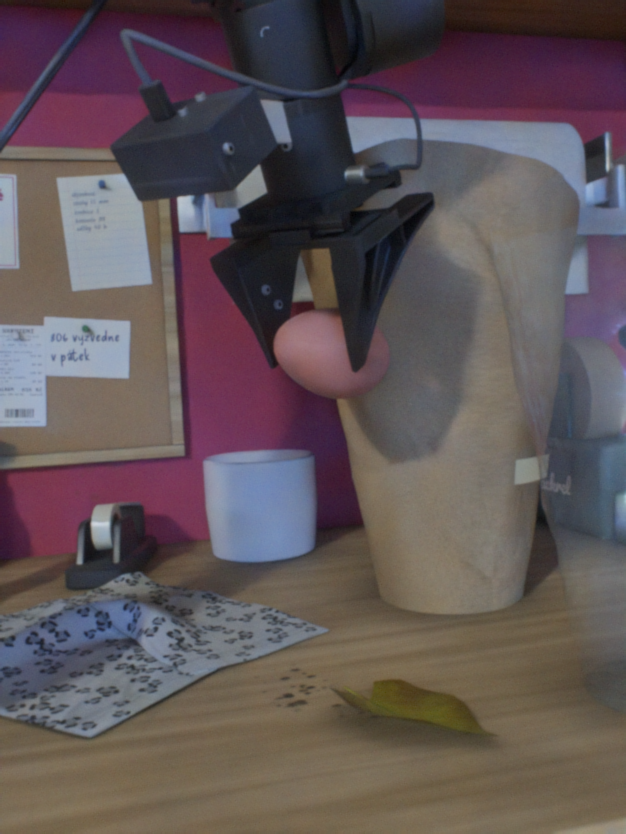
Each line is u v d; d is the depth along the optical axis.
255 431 1.006
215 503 0.865
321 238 0.442
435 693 0.481
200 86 0.974
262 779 0.394
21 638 0.588
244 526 0.848
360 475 0.670
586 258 0.941
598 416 0.918
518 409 0.612
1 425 0.921
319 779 0.391
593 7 0.998
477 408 0.603
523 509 0.644
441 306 0.584
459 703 0.461
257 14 0.407
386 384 0.615
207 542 0.973
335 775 0.394
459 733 0.433
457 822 0.348
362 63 0.443
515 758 0.402
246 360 1.000
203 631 0.618
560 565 0.779
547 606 0.650
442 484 0.617
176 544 0.970
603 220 0.899
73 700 0.497
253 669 0.543
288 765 0.407
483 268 0.582
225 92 0.382
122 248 0.946
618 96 1.112
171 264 0.958
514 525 0.638
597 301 1.116
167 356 0.961
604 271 1.117
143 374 0.959
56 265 0.930
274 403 1.011
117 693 0.505
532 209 0.583
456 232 0.576
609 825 0.342
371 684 0.507
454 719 0.446
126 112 0.954
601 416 0.919
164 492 0.982
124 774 0.406
